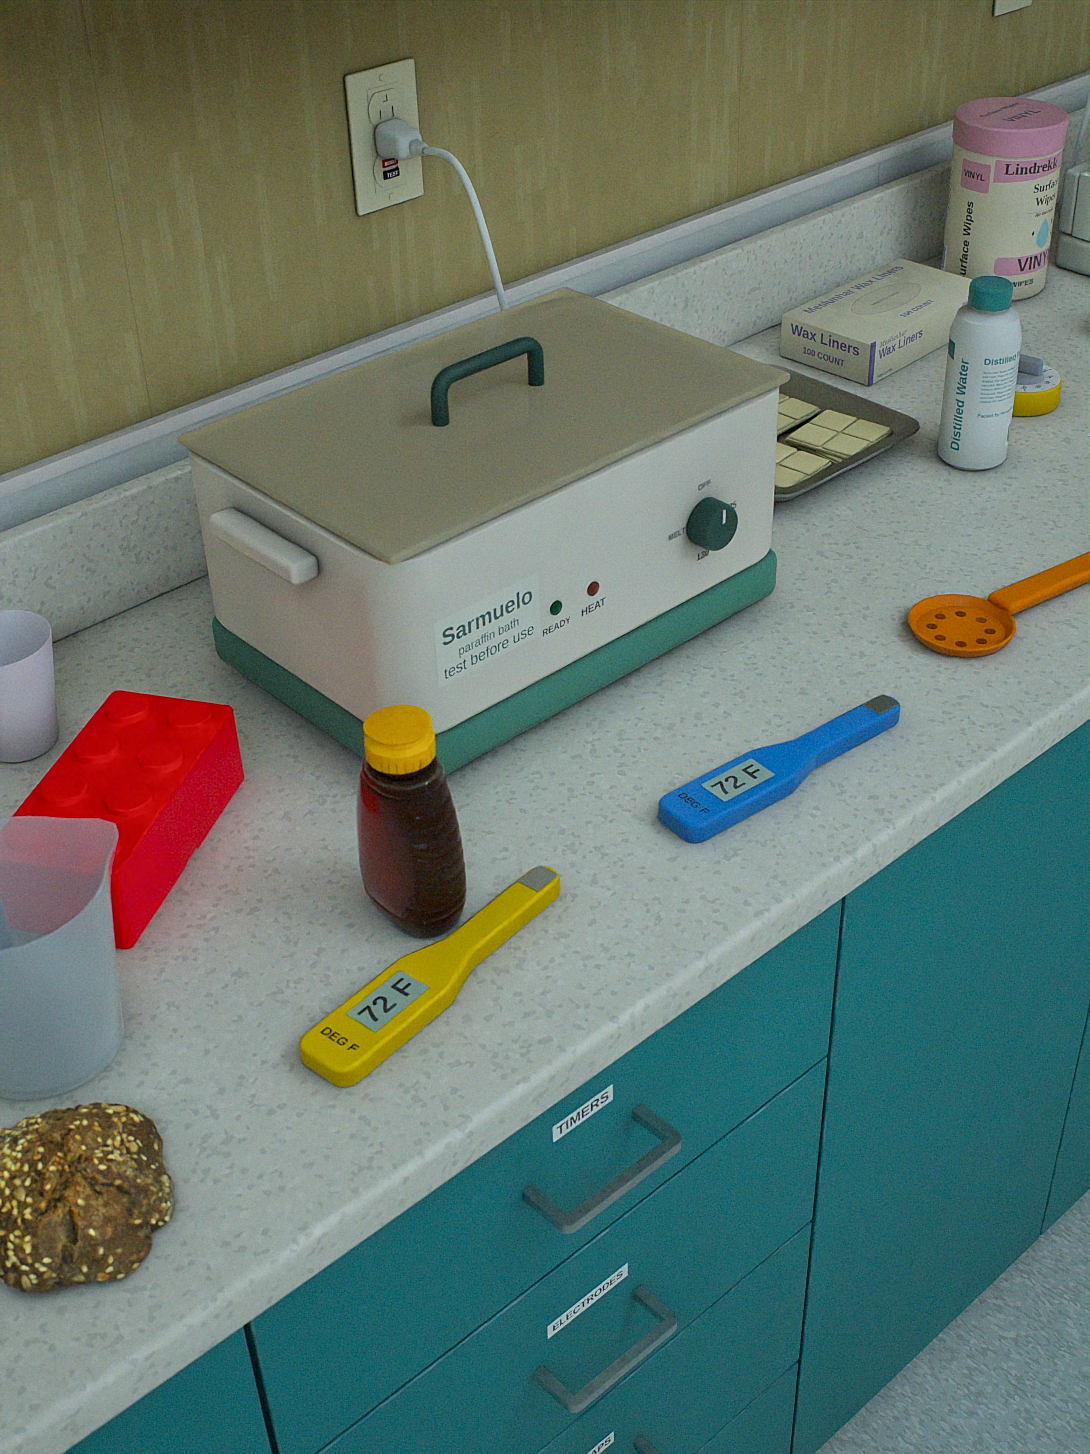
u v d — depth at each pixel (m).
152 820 1.106
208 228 1.372
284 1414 1.021
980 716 1.271
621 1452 1.366
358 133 1.424
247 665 1.304
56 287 1.304
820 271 1.849
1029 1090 1.648
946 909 1.348
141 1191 0.918
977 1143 1.613
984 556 1.451
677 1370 1.372
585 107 1.586
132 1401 0.873
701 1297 1.344
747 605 1.375
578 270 1.652
